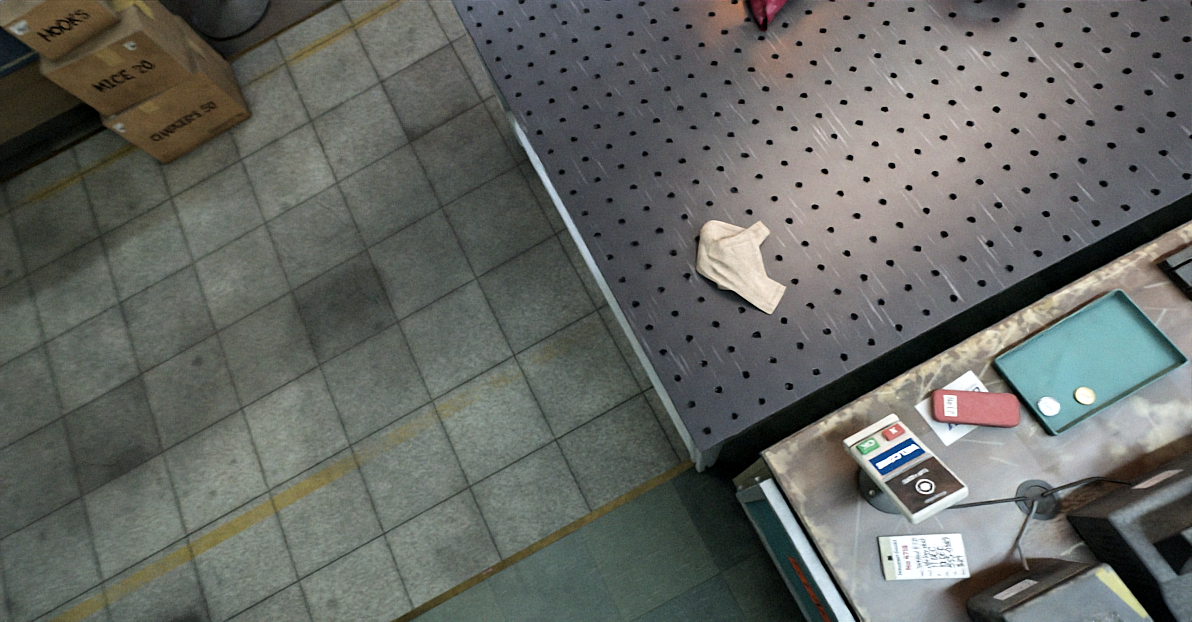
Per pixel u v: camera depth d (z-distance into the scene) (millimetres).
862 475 959
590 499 1919
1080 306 979
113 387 2268
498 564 1910
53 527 2164
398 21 2493
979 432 955
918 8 1209
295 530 2034
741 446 1891
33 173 2571
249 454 2124
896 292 1081
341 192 2331
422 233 2236
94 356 2313
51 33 1960
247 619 1985
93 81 2102
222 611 2003
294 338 2209
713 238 1118
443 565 1935
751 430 1899
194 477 2133
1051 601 779
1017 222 1080
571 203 1216
